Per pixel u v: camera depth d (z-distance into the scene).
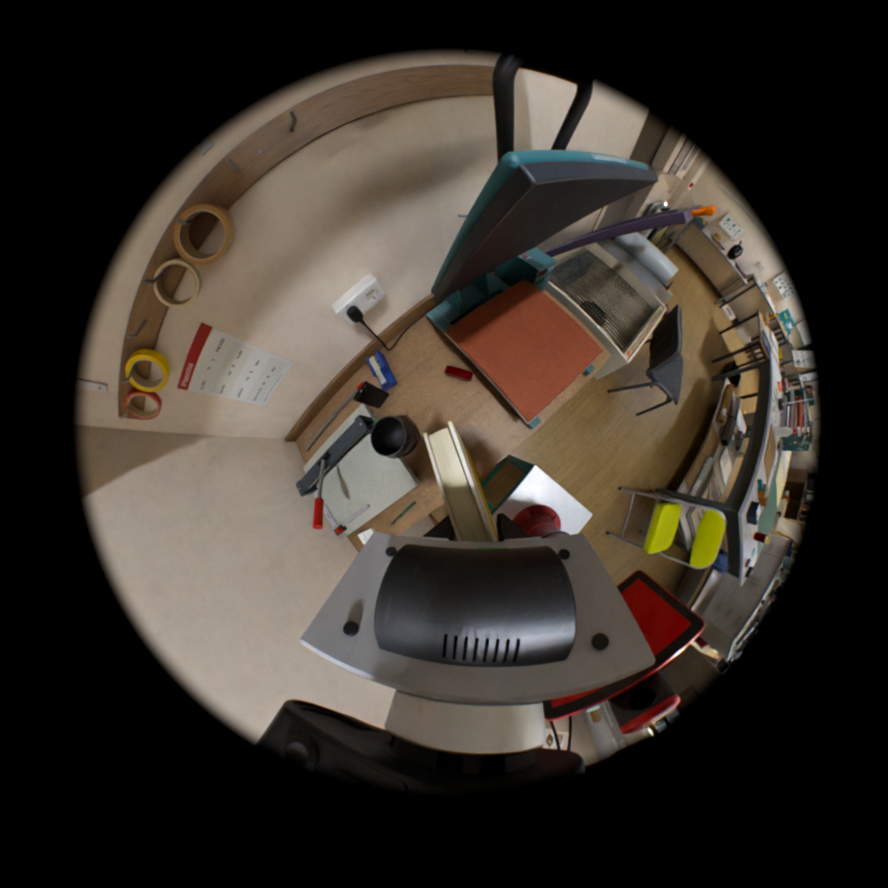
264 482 0.454
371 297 0.439
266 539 0.340
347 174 0.137
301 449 0.705
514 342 0.482
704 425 0.952
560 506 0.561
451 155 0.169
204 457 0.278
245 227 0.106
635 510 1.096
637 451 1.155
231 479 0.339
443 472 0.139
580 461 1.259
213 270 0.114
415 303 0.601
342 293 0.388
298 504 0.534
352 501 0.593
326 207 0.177
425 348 0.644
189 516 0.165
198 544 0.153
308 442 0.700
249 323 0.255
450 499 0.132
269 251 0.177
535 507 0.569
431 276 0.528
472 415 0.593
